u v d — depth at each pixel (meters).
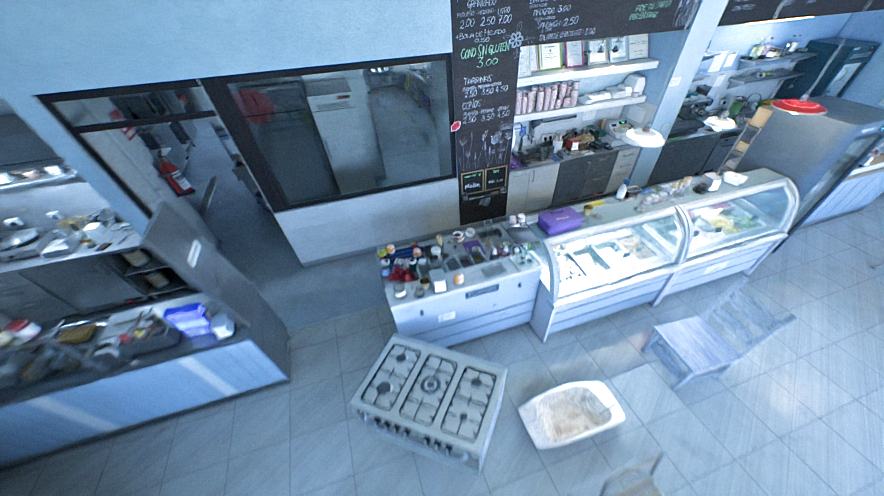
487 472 2.558
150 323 2.535
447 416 2.159
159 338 2.395
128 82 2.544
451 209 4.484
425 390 2.269
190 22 2.431
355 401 2.237
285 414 2.927
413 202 4.196
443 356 2.473
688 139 5.026
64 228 3.481
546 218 2.780
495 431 2.778
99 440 2.804
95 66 2.425
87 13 2.239
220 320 2.481
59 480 2.591
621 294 3.277
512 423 2.822
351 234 4.219
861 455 2.580
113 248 3.381
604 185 5.199
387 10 2.768
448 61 3.229
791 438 2.682
